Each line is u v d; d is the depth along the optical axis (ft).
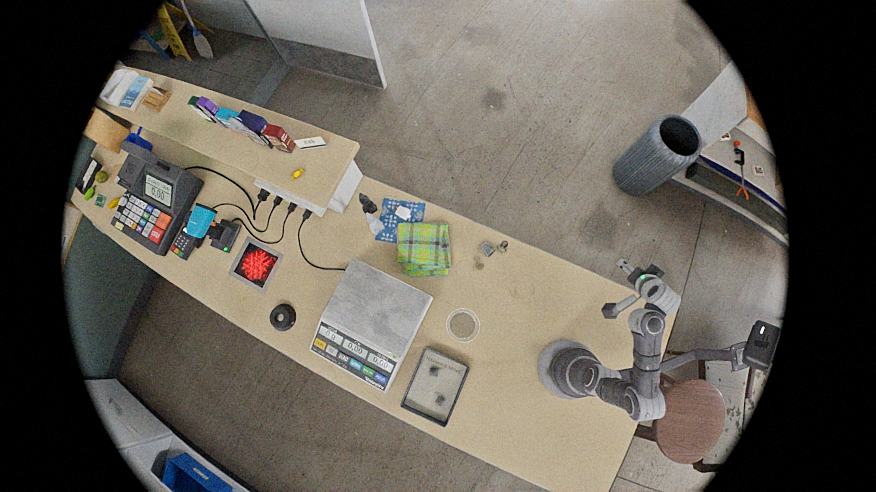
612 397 1.906
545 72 7.200
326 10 5.553
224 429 6.068
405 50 7.652
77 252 4.750
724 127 4.403
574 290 3.199
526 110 7.017
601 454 2.842
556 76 7.155
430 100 7.268
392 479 5.644
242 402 6.162
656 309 1.535
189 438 6.073
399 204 3.549
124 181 3.557
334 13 5.565
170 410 6.231
